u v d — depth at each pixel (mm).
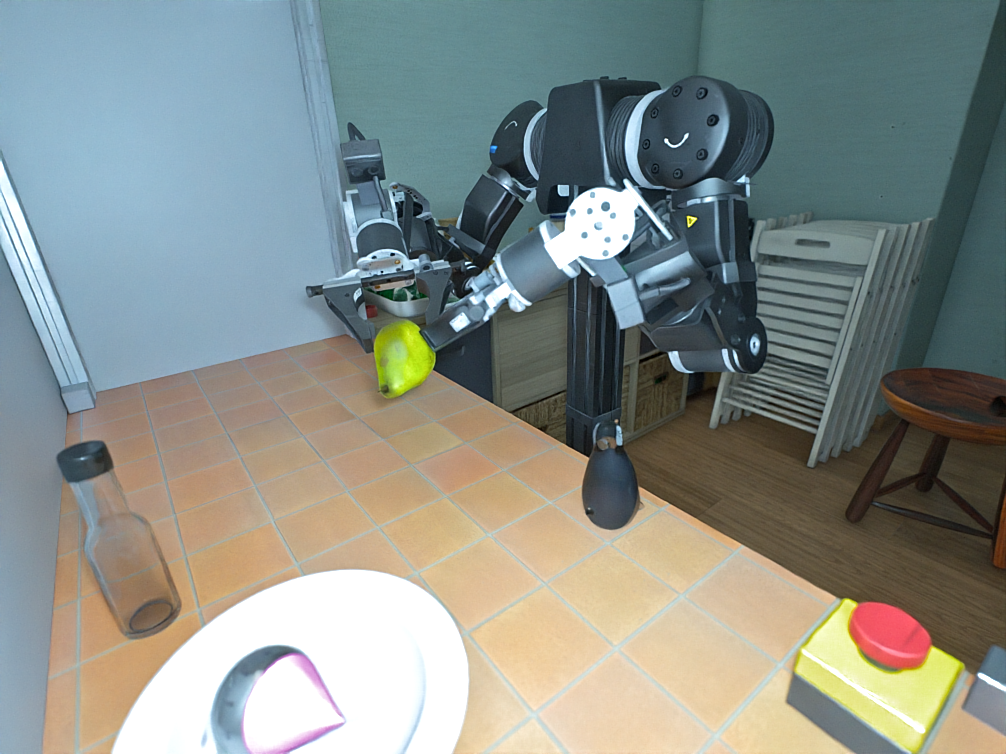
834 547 1605
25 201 790
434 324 503
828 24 1969
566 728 348
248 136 938
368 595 422
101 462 380
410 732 333
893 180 1944
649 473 2011
